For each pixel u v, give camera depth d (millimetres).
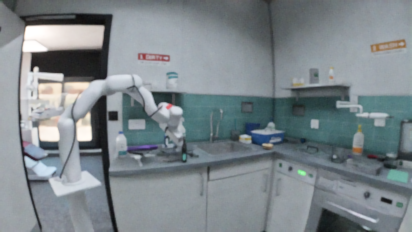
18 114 1119
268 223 1403
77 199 680
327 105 1457
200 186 1138
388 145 919
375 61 997
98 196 2134
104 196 2160
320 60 1499
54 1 1117
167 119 1000
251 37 1965
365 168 743
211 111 1796
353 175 759
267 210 1425
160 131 1602
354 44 1148
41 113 2310
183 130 1569
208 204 1172
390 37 845
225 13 1810
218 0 1767
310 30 1558
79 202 686
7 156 893
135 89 850
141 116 1526
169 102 1620
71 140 674
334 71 1369
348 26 1168
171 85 1464
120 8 1378
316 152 1221
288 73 1905
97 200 2025
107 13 1337
